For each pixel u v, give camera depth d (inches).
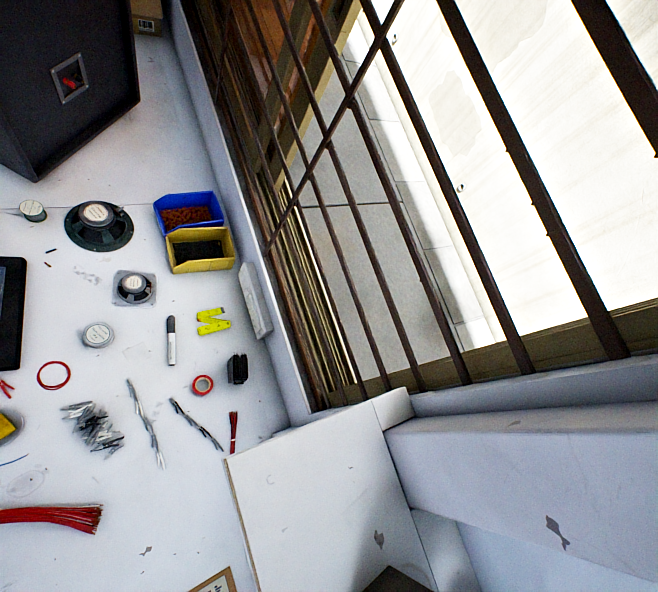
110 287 35.31
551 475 10.41
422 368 20.16
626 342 11.34
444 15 13.41
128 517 30.35
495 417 13.44
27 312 31.82
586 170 75.99
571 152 77.68
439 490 15.08
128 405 32.85
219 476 34.22
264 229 35.89
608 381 10.68
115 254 36.47
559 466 10.13
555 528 10.68
